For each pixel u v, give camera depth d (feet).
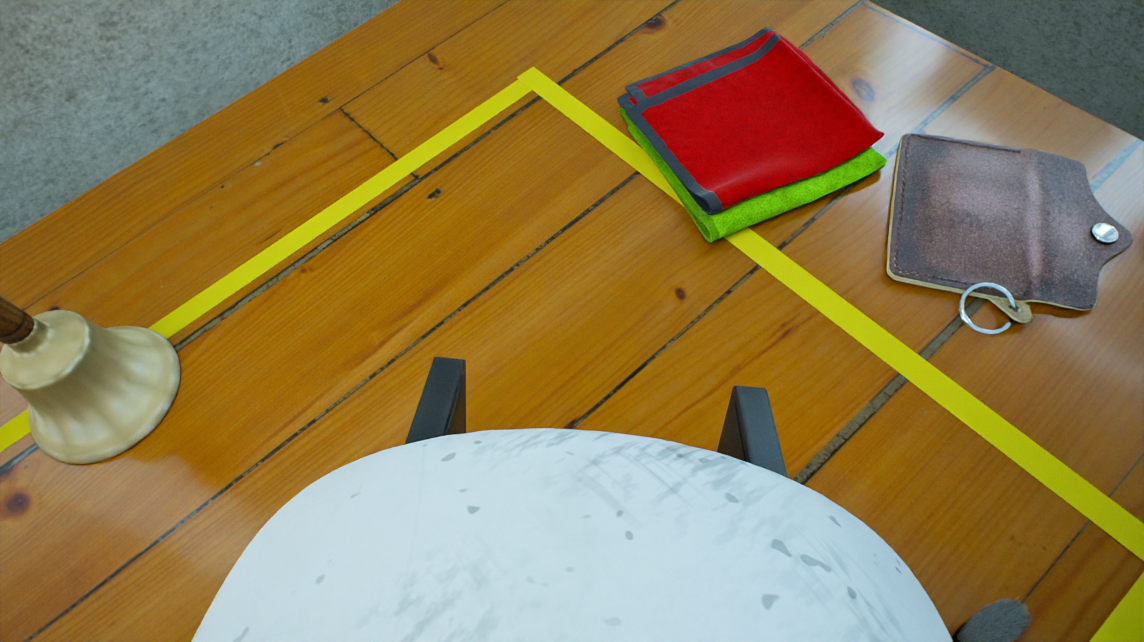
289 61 2.034
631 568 0.186
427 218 1.510
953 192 1.381
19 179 1.752
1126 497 1.113
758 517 0.210
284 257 1.494
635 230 1.445
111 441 1.292
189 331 1.426
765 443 0.302
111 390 1.272
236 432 1.308
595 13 1.777
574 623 0.172
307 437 1.290
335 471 0.247
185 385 1.366
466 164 1.574
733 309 1.337
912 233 1.358
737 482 0.222
